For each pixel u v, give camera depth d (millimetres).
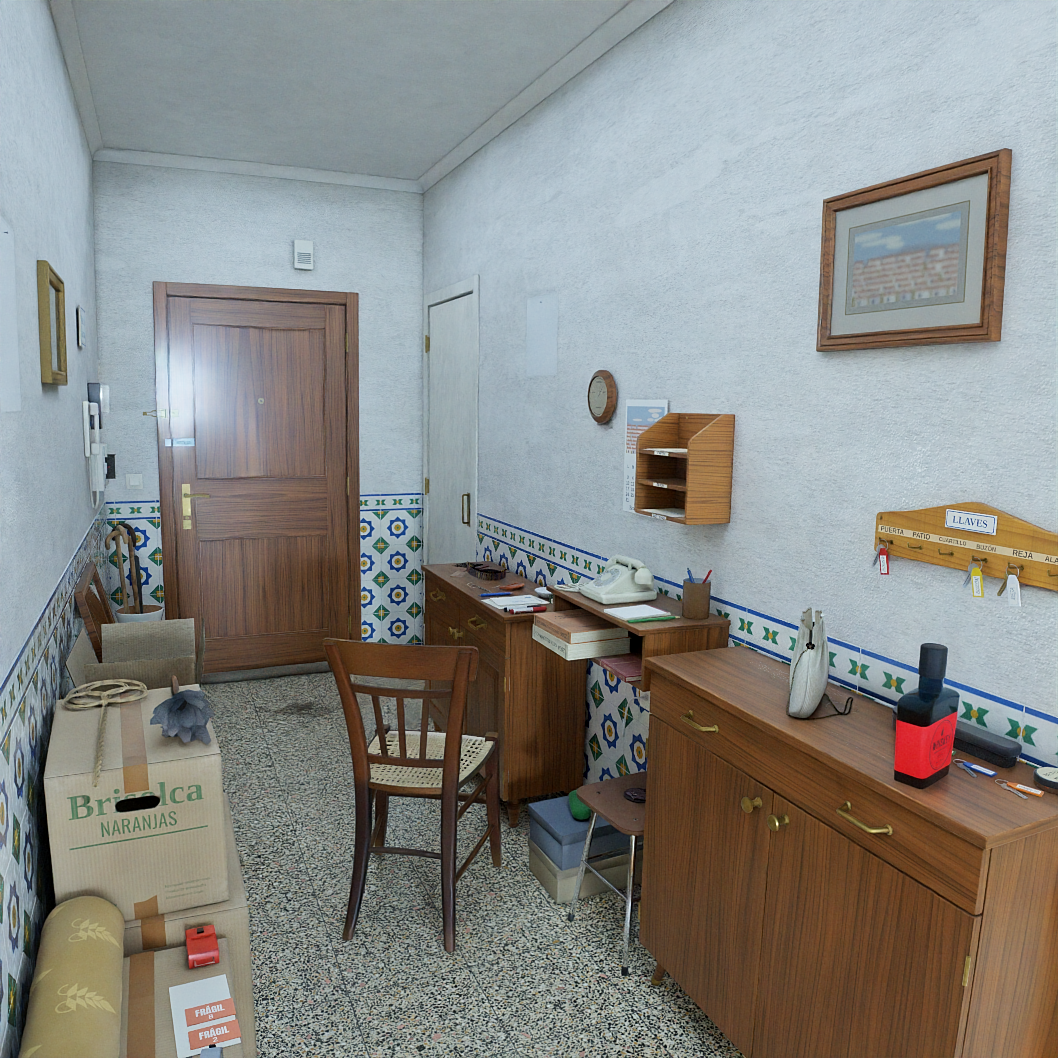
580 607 2704
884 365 1745
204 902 1825
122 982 1634
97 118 3565
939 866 1296
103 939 1563
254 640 4647
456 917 2476
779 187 2014
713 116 2238
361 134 3818
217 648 4571
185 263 4247
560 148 3091
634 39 2584
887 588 1763
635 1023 2042
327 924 2424
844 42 1793
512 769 2968
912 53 1629
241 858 2769
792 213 1978
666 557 2551
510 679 2917
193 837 1796
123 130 3735
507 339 3636
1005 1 1433
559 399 3188
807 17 1891
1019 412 1464
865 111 1752
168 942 1773
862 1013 1453
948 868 1280
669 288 2474
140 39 2769
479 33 2740
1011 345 1472
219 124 3670
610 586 2439
